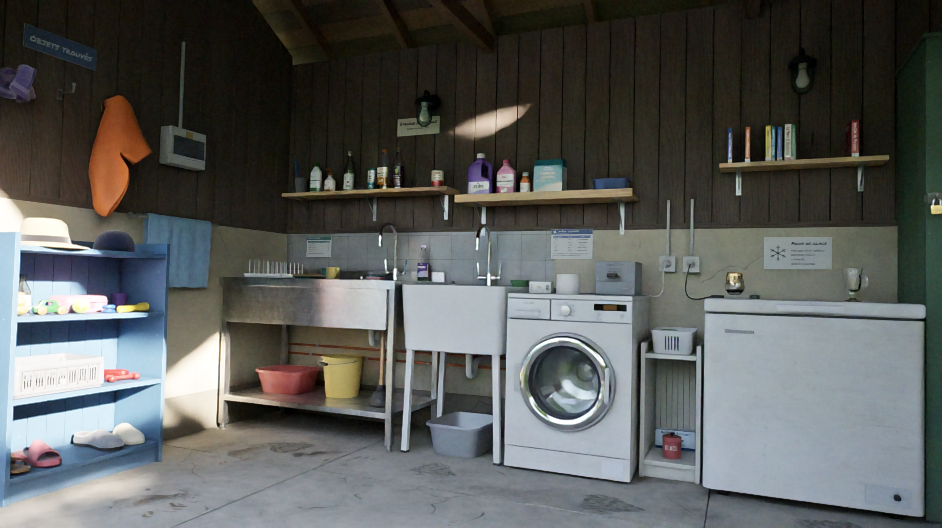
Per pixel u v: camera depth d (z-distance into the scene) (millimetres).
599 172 3568
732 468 2686
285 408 4348
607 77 3571
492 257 3799
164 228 3351
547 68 3712
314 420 4065
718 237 3312
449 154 3938
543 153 3701
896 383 2470
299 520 2356
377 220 4122
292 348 4346
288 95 4400
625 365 2883
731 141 3181
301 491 2683
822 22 3162
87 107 3052
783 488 2608
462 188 3895
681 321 3368
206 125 3731
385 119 4128
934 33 2545
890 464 2467
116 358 3192
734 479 2681
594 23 3612
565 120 3656
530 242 3710
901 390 2463
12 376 2440
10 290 2446
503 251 3773
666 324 3397
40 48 2841
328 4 4074
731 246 3286
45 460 2619
